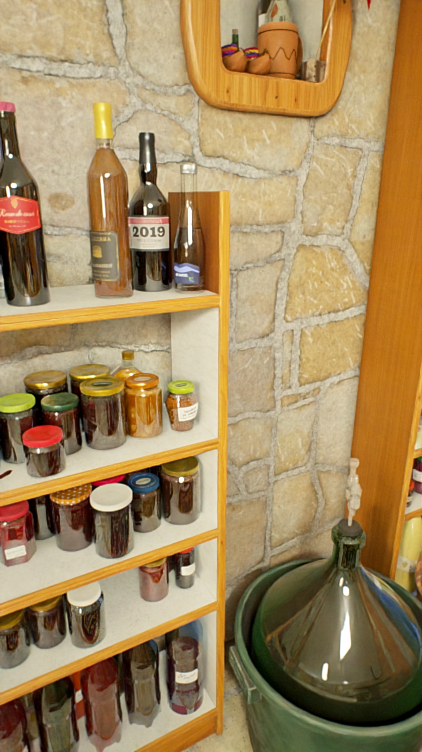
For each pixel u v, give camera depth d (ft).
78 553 3.436
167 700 4.317
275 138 3.869
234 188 3.822
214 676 4.231
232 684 4.874
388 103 4.289
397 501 4.900
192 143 3.572
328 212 4.322
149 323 3.813
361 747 3.403
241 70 3.490
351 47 3.955
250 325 4.278
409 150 4.155
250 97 3.574
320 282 4.508
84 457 3.189
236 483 4.752
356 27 3.928
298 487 5.182
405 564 5.425
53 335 3.484
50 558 3.388
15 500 2.840
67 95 3.089
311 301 4.526
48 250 3.311
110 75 3.181
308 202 4.198
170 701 4.256
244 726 4.491
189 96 3.464
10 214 2.571
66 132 3.149
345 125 4.145
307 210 4.220
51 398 3.186
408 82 4.065
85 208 3.341
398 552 5.063
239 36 4.092
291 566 4.795
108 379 3.319
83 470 3.038
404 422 4.662
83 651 3.493
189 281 3.073
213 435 3.486
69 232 3.345
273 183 3.979
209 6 3.256
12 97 2.955
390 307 4.591
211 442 3.403
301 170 4.071
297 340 4.586
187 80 3.427
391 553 5.087
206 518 3.809
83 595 3.448
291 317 4.472
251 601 4.487
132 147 3.379
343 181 4.306
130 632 3.644
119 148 3.337
